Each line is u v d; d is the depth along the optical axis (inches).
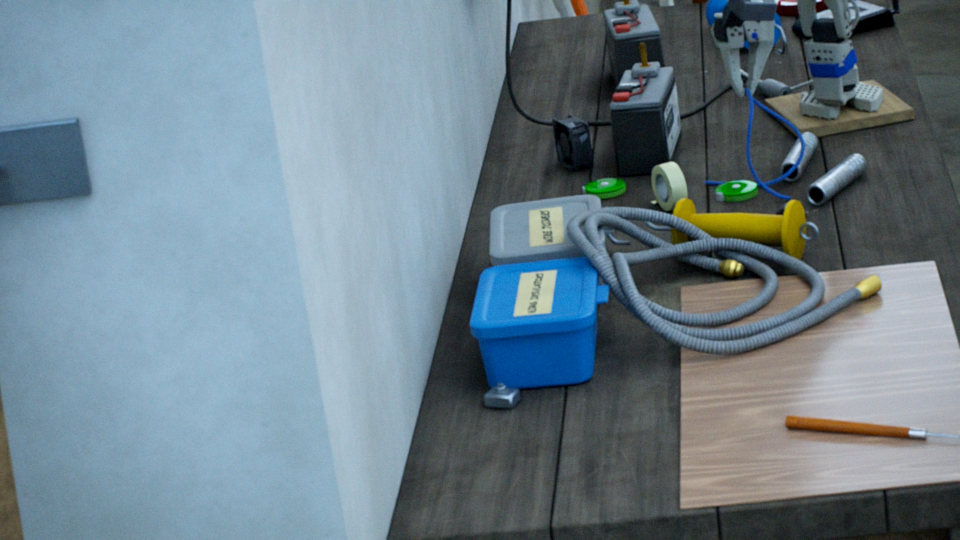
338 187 78.86
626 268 93.61
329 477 73.38
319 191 75.41
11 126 70.05
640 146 113.75
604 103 127.00
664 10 144.44
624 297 93.18
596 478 82.96
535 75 134.29
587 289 92.25
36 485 74.39
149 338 72.24
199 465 73.63
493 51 130.96
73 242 71.33
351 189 81.32
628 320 96.73
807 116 117.64
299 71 74.05
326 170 76.99
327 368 73.73
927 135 114.17
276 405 72.67
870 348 90.10
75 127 69.68
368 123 86.28
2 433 70.51
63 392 73.14
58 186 70.39
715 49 134.30
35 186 70.45
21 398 73.35
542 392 90.93
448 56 111.15
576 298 91.83
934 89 237.52
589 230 96.08
